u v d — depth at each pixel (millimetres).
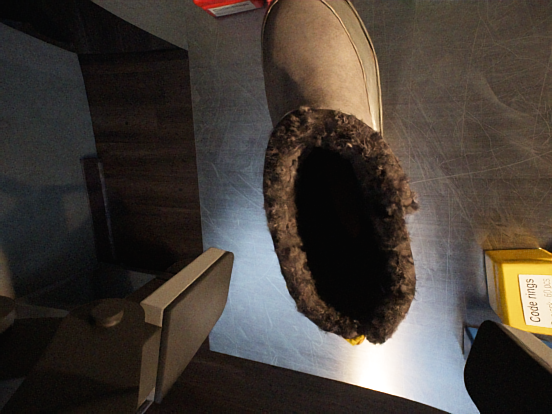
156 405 1858
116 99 1409
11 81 1208
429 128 294
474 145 287
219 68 344
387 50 289
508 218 293
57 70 1336
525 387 68
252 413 1630
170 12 595
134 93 1372
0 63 1191
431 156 300
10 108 1200
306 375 1460
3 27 1212
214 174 380
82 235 1478
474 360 83
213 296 82
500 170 286
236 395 1635
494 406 75
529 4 260
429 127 294
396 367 367
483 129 282
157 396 63
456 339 337
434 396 361
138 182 1488
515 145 278
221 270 84
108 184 1550
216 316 90
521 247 296
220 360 1609
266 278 394
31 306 1149
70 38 1401
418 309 341
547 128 271
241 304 416
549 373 64
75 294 1470
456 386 350
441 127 291
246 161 362
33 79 1262
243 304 415
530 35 262
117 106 1417
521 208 288
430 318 340
